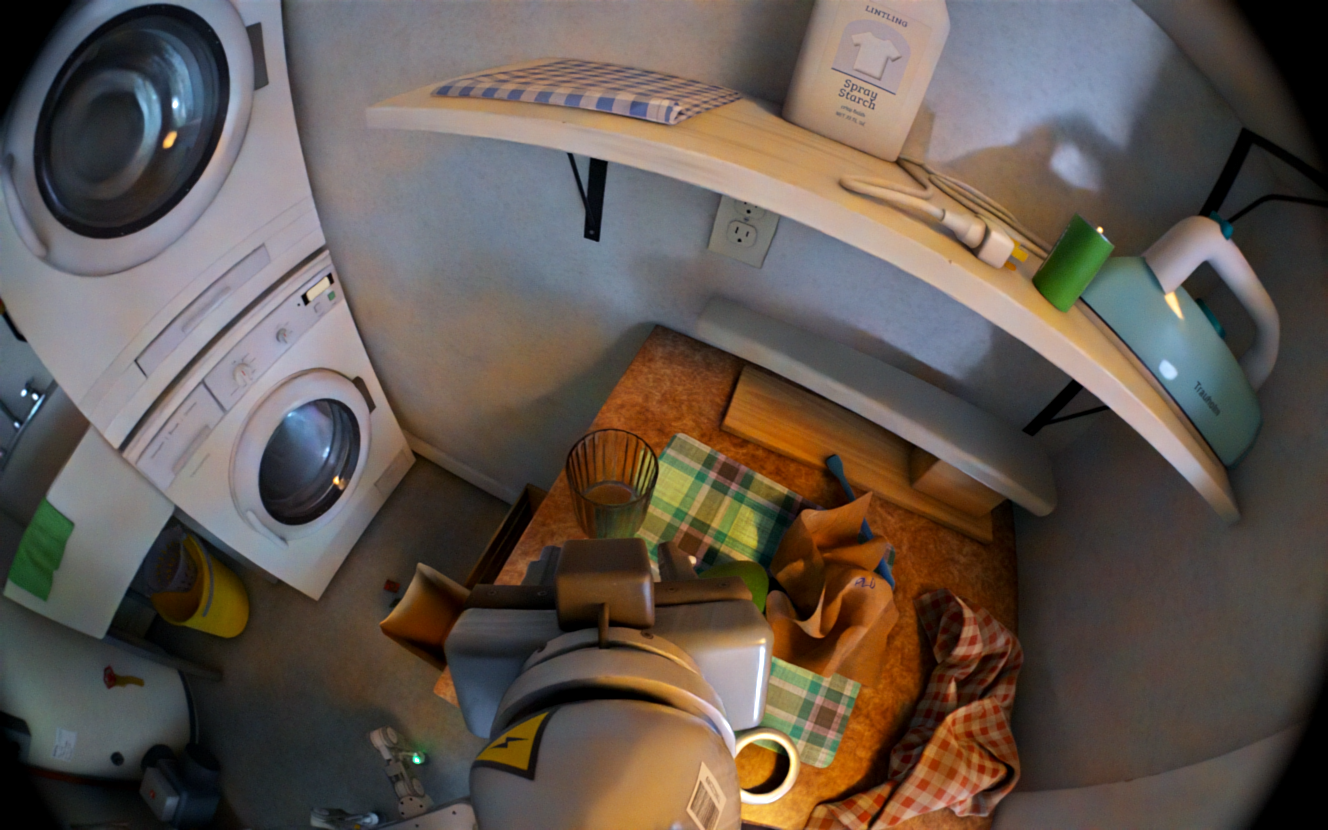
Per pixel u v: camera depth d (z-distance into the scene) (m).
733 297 0.546
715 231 0.481
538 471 1.138
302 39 0.382
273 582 1.008
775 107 0.325
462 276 0.702
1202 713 0.096
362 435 1.007
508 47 0.375
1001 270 0.195
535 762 0.062
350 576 1.112
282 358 0.703
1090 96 0.182
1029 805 0.225
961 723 0.302
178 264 0.385
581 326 0.688
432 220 0.626
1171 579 0.207
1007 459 0.414
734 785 0.082
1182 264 0.130
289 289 0.654
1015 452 0.425
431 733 0.905
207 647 0.805
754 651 0.129
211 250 0.441
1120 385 0.163
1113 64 0.142
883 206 0.201
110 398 0.316
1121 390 0.164
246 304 0.565
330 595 1.059
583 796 0.053
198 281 0.440
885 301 0.461
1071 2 0.126
